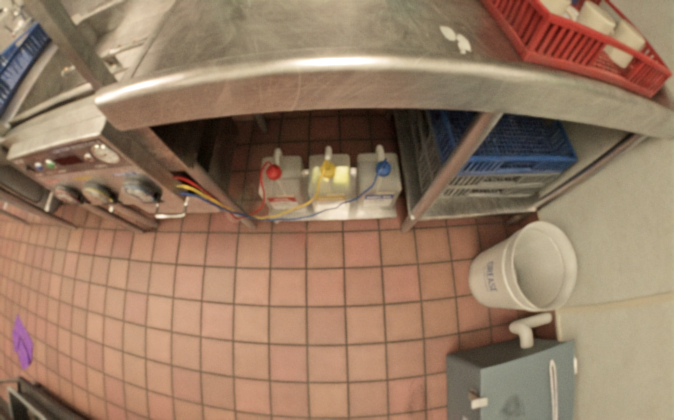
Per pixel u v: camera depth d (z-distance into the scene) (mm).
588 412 482
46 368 738
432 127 821
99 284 999
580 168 730
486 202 934
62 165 409
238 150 1303
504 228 1127
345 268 1070
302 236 1123
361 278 1051
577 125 724
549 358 594
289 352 929
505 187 854
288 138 1327
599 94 267
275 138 1329
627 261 503
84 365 804
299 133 1339
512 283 701
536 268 897
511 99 300
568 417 489
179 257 1077
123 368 838
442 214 917
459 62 263
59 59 494
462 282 1033
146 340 911
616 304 516
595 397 482
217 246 1102
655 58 304
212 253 1089
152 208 790
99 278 1010
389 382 876
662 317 329
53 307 907
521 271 995
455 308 990
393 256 1086
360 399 850
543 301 747
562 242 747
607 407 411
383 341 947
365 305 1008
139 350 886
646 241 436
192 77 262
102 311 942
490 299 877
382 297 1020
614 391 412
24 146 344
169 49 370
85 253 1061
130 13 620
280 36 364
